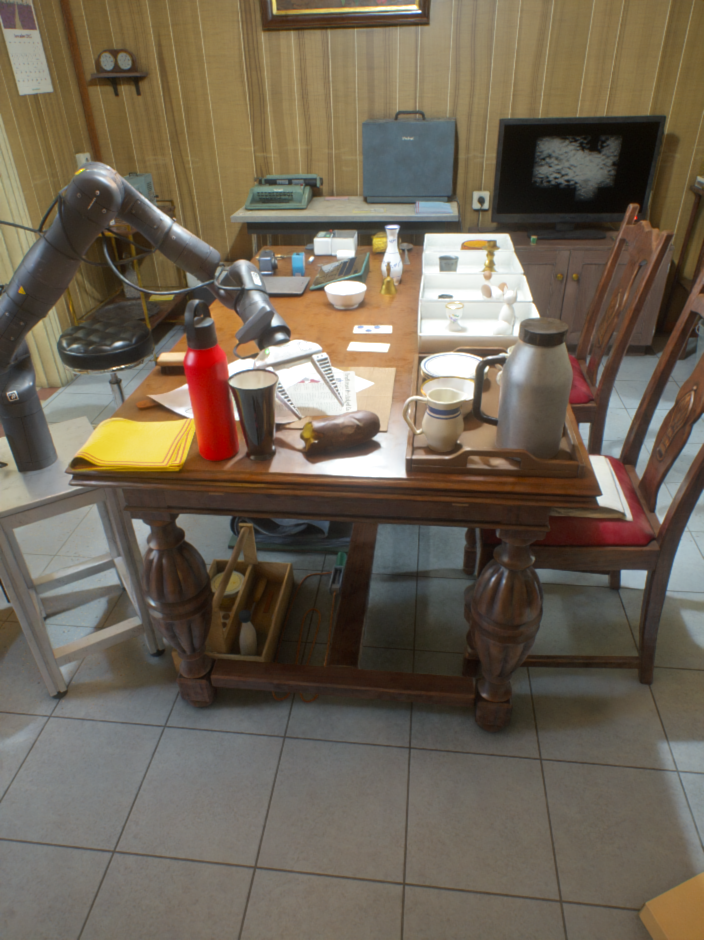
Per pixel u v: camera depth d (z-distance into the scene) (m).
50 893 1.293
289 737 1.573
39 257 1.230
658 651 1.764
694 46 2.990
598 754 1.513
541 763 1.498
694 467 1.328
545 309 3.313
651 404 1.628
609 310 2.063
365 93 3.246
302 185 3.297
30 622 1.546
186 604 1.409
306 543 2.160
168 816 1.418
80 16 3.209
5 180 2.800
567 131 3.038
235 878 1.307
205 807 1.432
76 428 1.681
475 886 1.282
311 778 1.483
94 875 1.319
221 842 1.367
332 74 3.218
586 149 3.070
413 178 3.213
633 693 1.652
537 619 1.340
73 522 2.335
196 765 1.518
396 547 2.166
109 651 1.819
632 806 1.407
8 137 2.826
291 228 3.218
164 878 1.310
